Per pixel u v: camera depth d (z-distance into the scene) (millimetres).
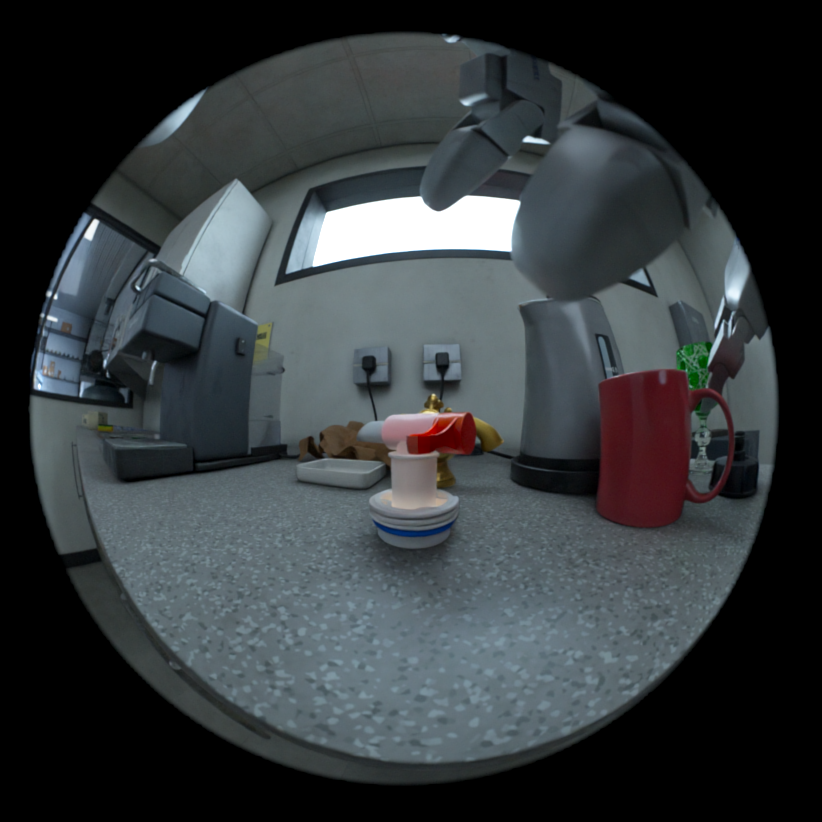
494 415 613
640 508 78
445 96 360
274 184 897
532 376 234
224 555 76
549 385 208
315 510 162
